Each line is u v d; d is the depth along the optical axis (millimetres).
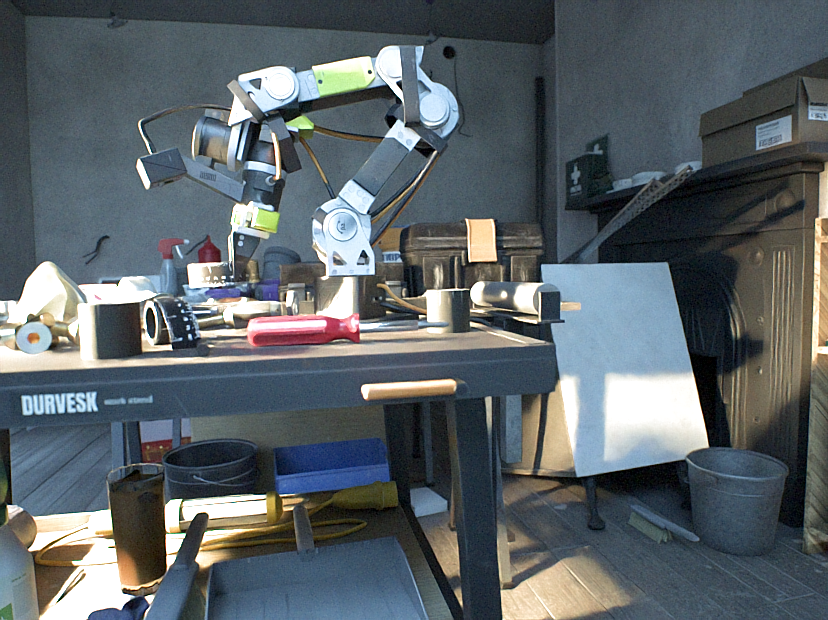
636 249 2549
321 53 3928
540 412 1951
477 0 3542
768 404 1783
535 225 1428
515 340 532
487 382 488
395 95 766
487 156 4233
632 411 1846
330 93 694
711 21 2044
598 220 2790
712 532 1590
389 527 876
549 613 1329
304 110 745
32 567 581
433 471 2318
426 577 727
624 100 2624
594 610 1329
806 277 1653
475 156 4214
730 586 1403
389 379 470
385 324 548
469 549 527
